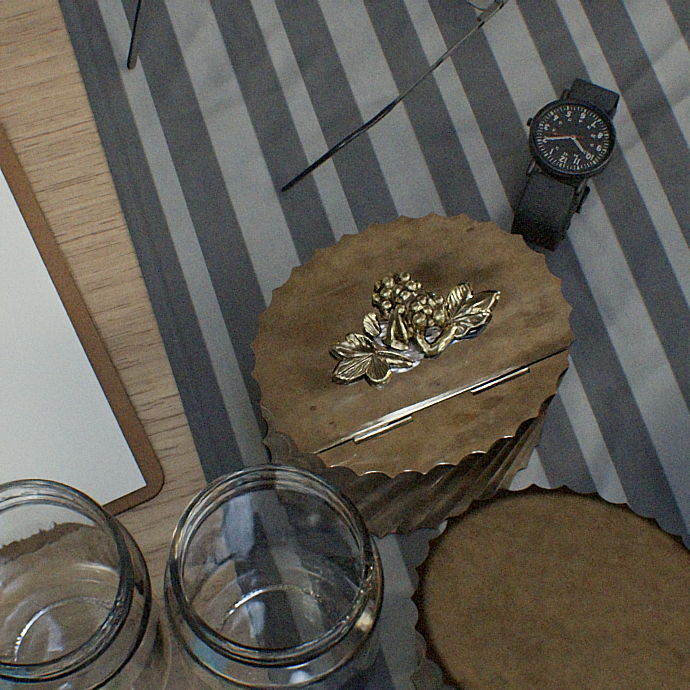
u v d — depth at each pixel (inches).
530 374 27.83
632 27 34.09
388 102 33.44
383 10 34.20
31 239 32.19
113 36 33.96
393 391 27.71
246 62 33.75
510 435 27.45
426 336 28.04
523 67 33.74
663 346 31.63
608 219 32.56
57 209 32.61
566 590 26.27
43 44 33.92
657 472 30.76
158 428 31.05
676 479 30.71
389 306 27.95
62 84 33.60
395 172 32.89
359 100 33.45
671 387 31.34
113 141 33.11
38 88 33.56
